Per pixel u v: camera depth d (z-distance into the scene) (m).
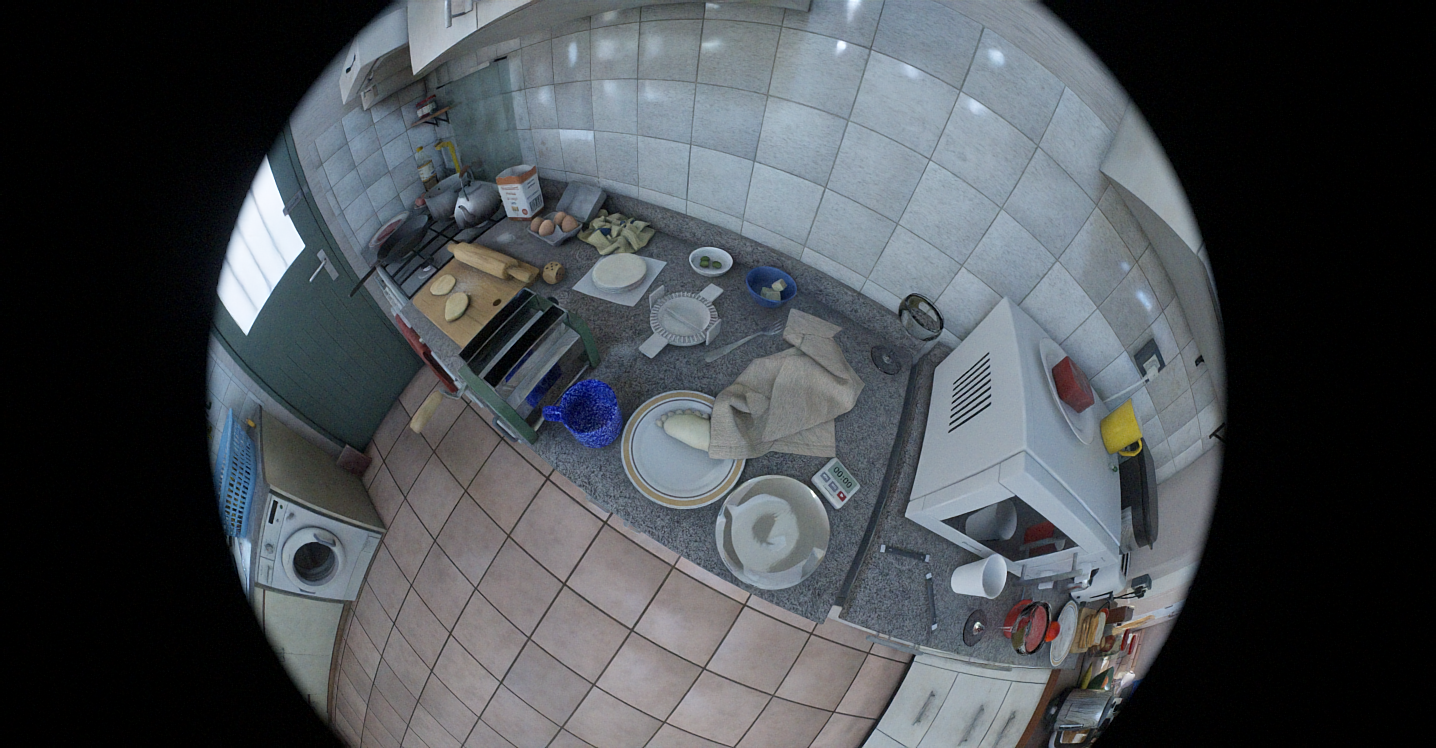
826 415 0.555
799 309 0.693
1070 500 0.225
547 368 0.443
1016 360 0.325
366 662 0.511
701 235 0.728
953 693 0.598
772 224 0.632
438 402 0.332
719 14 0.271
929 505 0.406
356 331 0.900
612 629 1.045
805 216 0.577
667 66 0.399
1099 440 0.282
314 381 0.684
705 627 1.096
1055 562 0.298
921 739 0.521
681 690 0.943
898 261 0.540
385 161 0.592
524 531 1.182
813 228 0.590
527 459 1.335
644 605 1.115
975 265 0.439
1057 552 0.278
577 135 0.623
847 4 0.181
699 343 0.619
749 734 0.844
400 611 0.807
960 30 0.123
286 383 0.484
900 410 0.600
